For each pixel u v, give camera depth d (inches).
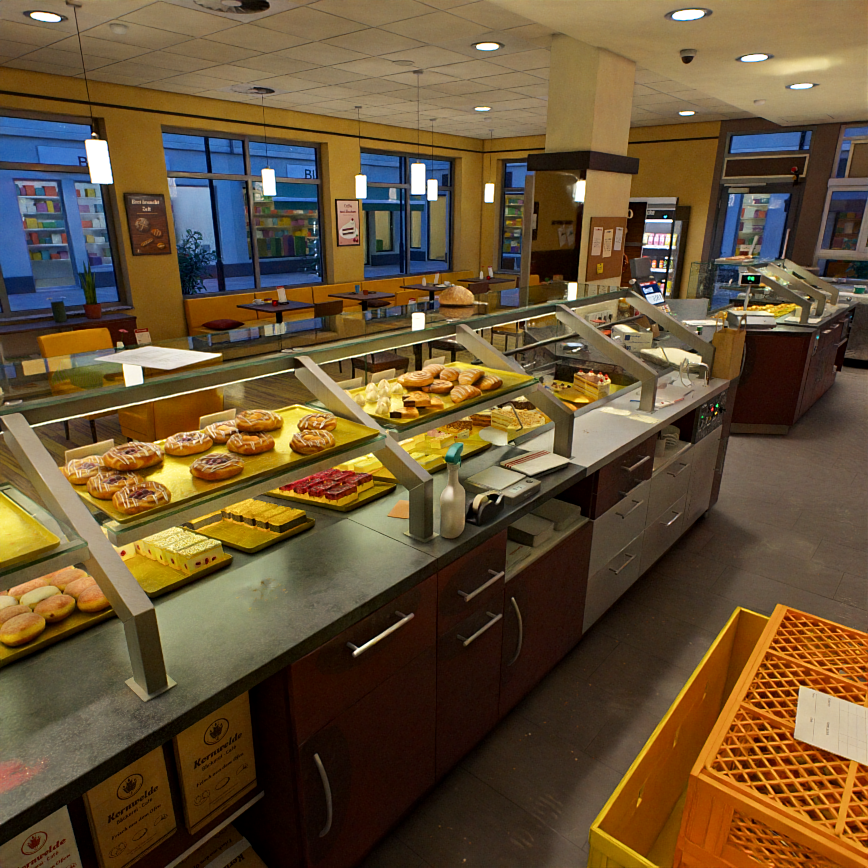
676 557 137.93
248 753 57.76
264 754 60.06
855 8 138.74
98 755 41.97
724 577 130.45
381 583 61.67
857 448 203.44
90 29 178.56
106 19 169.43
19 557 43.26
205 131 293.43
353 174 357.26
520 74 232.00
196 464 56.92
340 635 56.98
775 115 288.36
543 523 91.23
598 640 110.89
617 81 184.02
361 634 59.28
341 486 81.18
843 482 177.39
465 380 83.81
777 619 53.75
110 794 47.03
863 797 55.88
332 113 327.63
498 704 85.76
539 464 88.49
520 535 88.75
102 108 253.03
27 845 42.95
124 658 51.07
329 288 357.97
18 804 38.47
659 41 166.48
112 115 256.37
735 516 156.88
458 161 427.01
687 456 126.99
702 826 39.81
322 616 56.57
